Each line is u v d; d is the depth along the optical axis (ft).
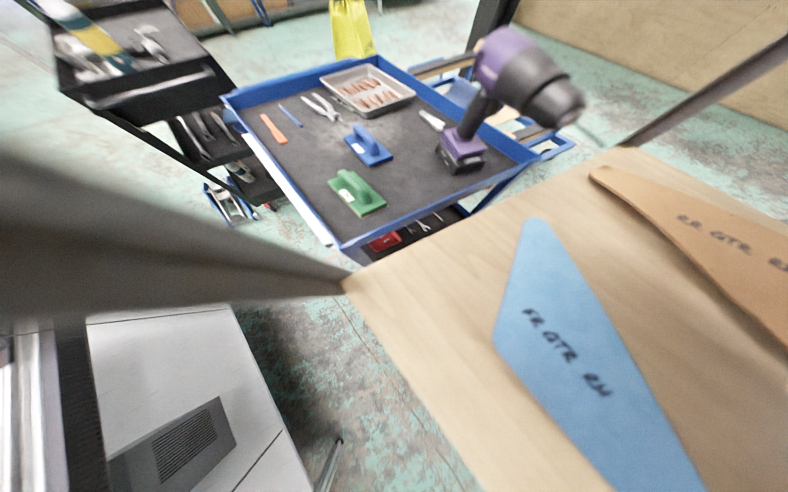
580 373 0.765
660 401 0.742
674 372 0.778
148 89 1.772
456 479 2.677
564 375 0.763
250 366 2.634
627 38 6.317
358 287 0.938
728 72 0.866
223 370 2.620
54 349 1.237
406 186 1.341
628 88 6.240
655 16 5.715
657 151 5.106
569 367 0.774
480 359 0.808
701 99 0.999
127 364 2.668
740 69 0.878
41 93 6.666
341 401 3.052
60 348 1.263
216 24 7.784
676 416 0.723
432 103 1.688
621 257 0.978
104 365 2.667
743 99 5.499
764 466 0.665
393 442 2.845
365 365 3.245
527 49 0.688
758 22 4.755
